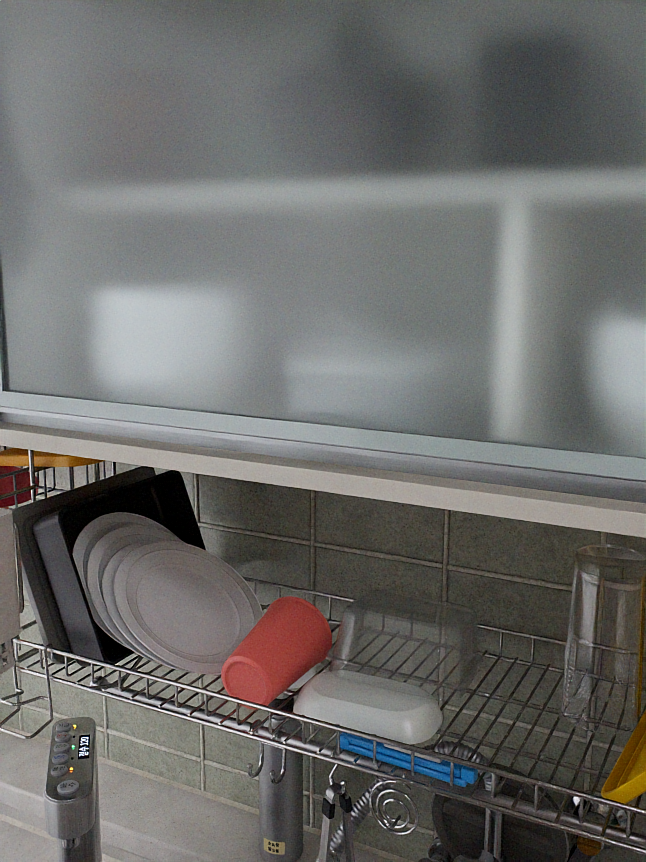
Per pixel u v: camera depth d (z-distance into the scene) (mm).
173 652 877
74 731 976
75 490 973
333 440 628
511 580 948
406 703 789
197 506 1122
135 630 871
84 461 921
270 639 832
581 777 952
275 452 671
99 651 874
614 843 648
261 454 677
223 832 1124
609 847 945
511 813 681
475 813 944
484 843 922
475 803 694
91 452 734
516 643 959
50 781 886
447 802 957
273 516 1073
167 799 1190
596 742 937
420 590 1000
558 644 938
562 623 931
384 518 1005
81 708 1282
